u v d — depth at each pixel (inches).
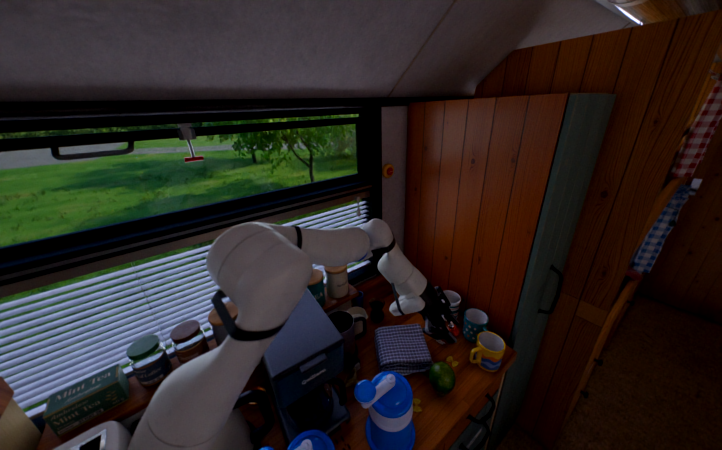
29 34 15.61
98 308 25.80
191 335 27.22
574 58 34.76
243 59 22.93
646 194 32.45
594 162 34.09
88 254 23.41
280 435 26.90
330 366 23.37
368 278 46.87
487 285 37.00
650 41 29.24
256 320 10.31
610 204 35.45
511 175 30.58
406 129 42.10
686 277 82.96
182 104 23.79
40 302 23.34
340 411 27.37
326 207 37.87
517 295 33.69
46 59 17.07
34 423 25.25
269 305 10.36
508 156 30.32
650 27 28.99
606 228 36.43
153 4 16.76
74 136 22.18
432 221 42.52
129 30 17.50
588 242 38.52
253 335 10.53
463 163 35.31
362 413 28.53
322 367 22.82
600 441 53.76
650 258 62.19
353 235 18.28
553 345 46.48
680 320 81.90
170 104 23.30
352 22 24.09
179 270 28.87
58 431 22.75
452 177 37.29
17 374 23.84
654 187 31.75
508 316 35.50
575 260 40.45
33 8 14.68
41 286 22.51
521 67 39.94
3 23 14.73
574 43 34.39
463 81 43.07
